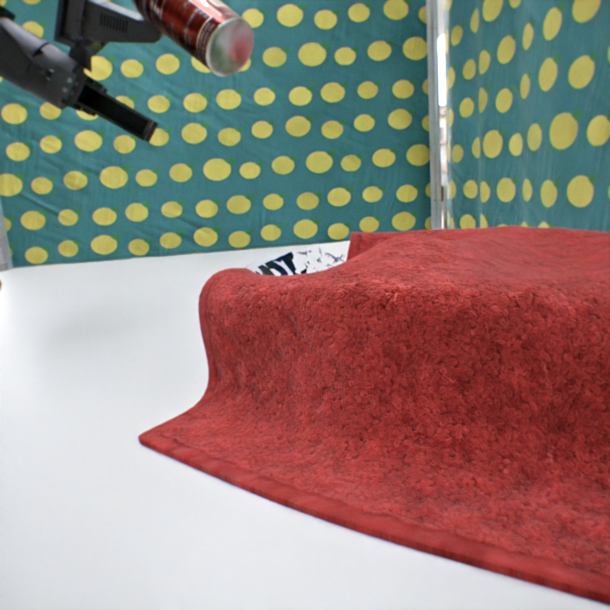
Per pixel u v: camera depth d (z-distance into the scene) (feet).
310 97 4.031
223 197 4.122
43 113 3.930
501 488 0.786
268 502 0.826
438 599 0.614
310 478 0.859
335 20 3.949
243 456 0.946
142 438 1.045
